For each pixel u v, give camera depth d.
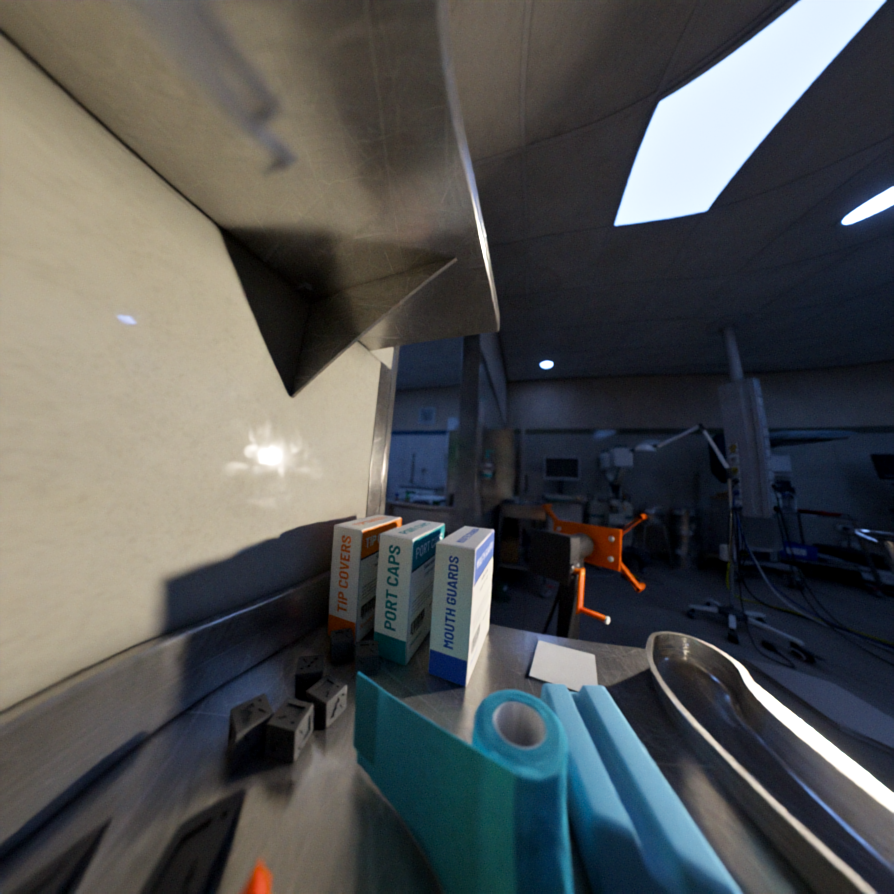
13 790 0.110
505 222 1.489
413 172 0.151
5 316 0.106
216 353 0.200
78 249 0.121
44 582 0.113
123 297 0.137
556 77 0.821
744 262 1.455
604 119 0.910
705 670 0.209
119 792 0.121
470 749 0.099
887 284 1.604
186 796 0.117
